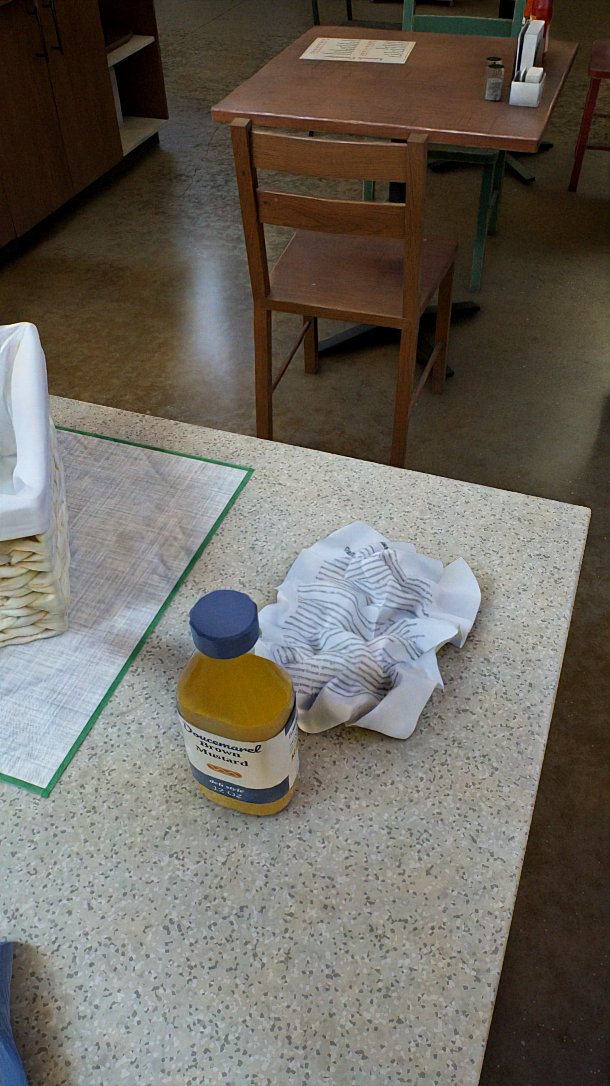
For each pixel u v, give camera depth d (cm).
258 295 192.9
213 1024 45.2
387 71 213.8
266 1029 45.0
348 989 46.3
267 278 191.2
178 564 69.5
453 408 237.0
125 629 64.7
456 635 62.1
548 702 59.2
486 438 227.0
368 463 78.3
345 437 228.9
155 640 64.1
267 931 48.6
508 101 195.5
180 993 46.3
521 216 323.8
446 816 53.4
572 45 226.7
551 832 147.9
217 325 272.0
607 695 167.9
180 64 476.2
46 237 321.6
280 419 235.4
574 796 152.6
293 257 206.8
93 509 74.5
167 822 53.6
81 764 56.7
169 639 64.1
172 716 59.2
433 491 75.3
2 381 69.4
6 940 48.6
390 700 56.4
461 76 209.5
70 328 273.2
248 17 546.5
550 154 367.6
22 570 58.5
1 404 70.1
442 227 318.6
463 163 358.0
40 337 269.8
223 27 530.5
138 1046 44.5
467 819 53.2
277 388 246.1
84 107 318.6
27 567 58.4
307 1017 45.3
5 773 56.2
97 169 335.7
